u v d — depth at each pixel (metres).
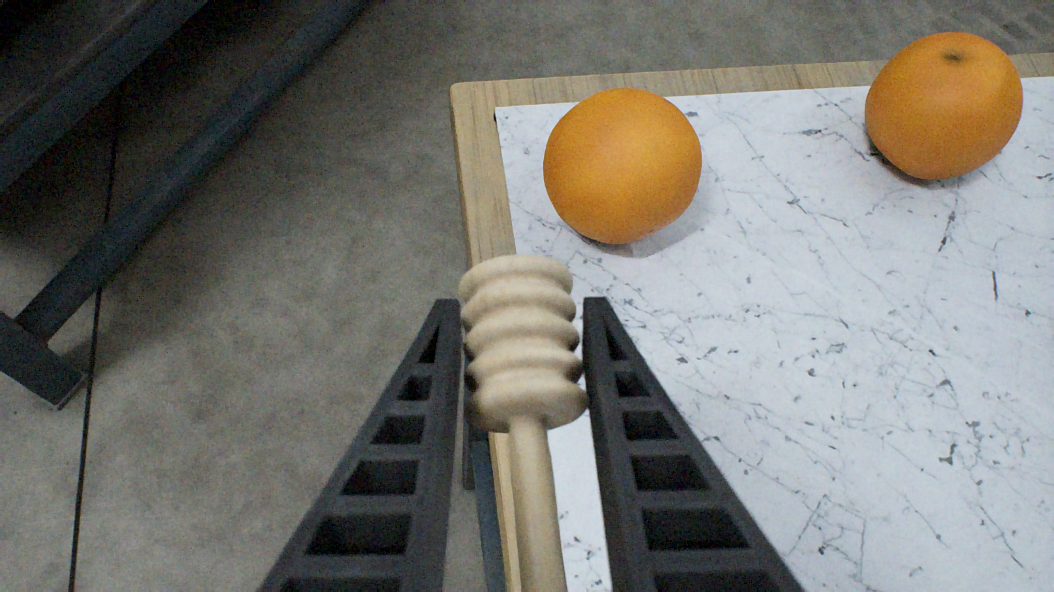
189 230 1.303
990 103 0.345
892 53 1.591
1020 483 0.334
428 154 1.402
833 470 0.331
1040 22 1.665
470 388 0.128
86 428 1.155
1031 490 0.333
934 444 0.339
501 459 0.326
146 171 1.347
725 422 0.337
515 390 0.117
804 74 0.430
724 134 0.404
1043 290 0.377
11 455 1.125
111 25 0.884
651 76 0.421
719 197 0.387
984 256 0.383
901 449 0.337
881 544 0.319
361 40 1.506
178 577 1.072
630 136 0.312
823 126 0.411
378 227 1.331
